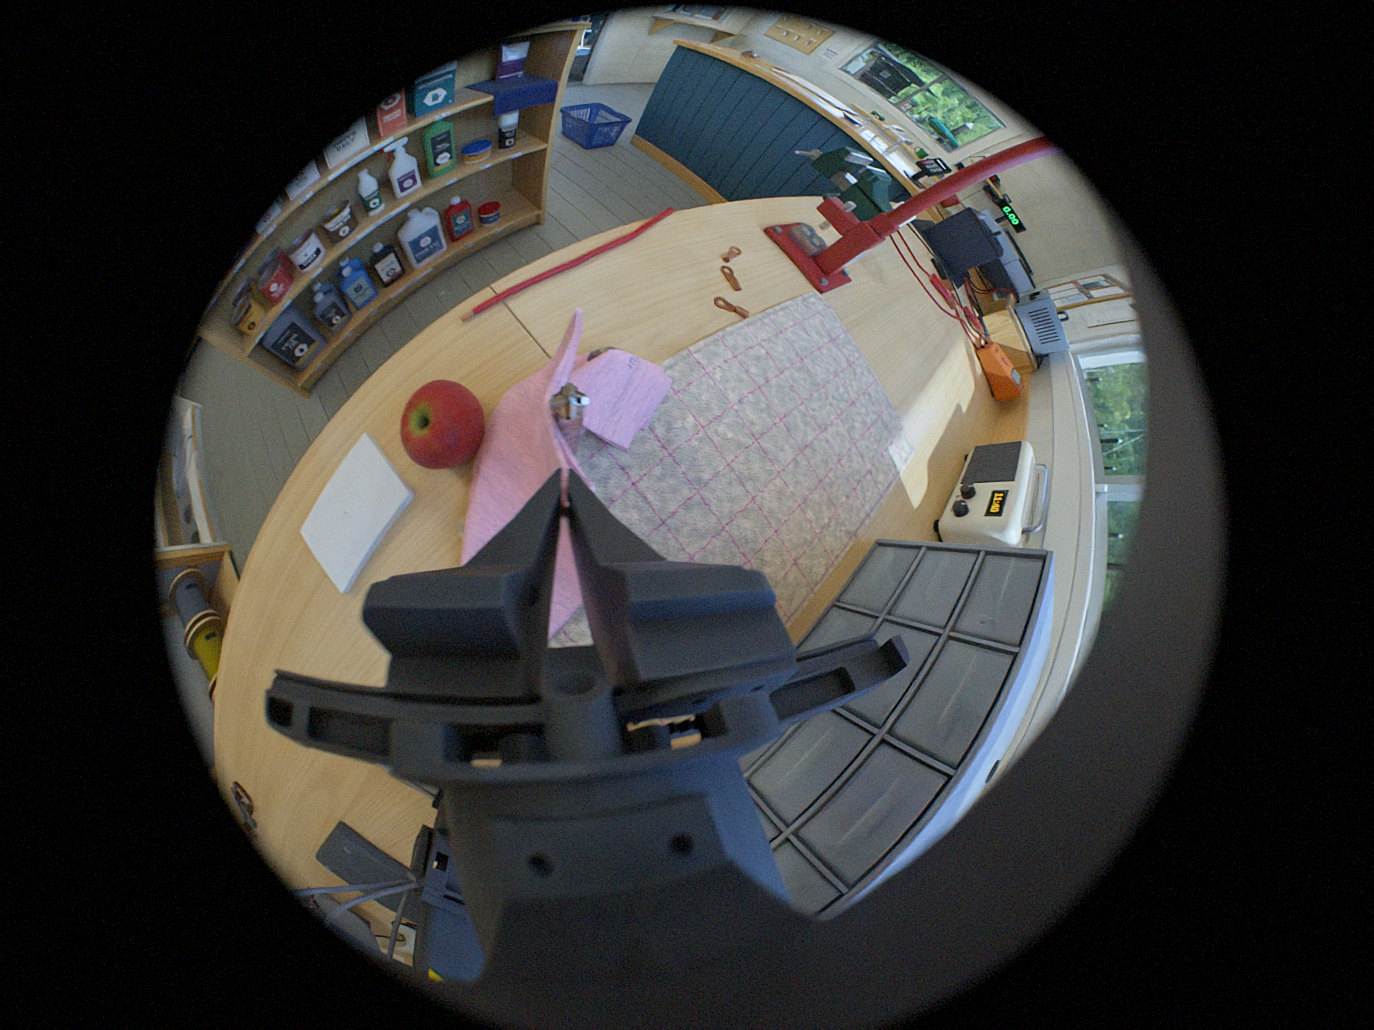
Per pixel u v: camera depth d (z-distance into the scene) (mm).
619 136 902
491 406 238
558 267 238
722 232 307
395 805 189
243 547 487
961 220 405
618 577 58
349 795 160
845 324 381
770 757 258
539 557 75
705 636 56
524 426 217
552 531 93
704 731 67
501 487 226
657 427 289
